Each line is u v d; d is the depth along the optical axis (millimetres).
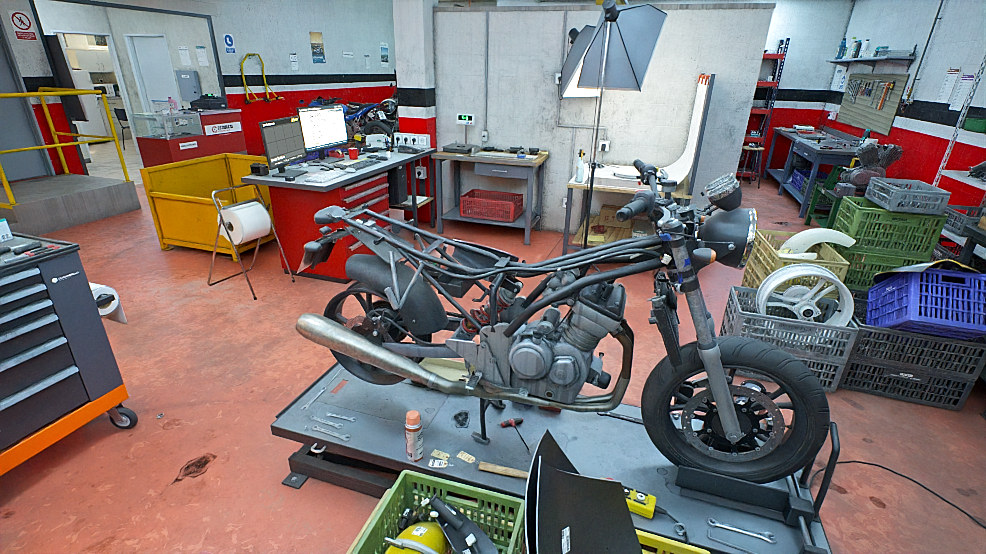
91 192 5351
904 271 2466
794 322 2696
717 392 1552
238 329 3300
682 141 4684
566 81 4376
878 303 2814
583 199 5143
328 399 2187
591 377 1782
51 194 5129
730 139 4548
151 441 2316
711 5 4194
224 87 8073
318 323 1792
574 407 1829
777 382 1556
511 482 1772
